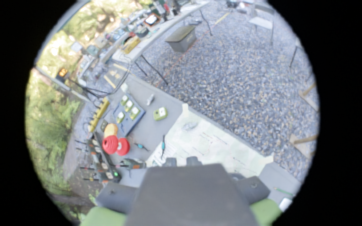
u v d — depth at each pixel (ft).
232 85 4.001
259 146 2.748
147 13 10.165
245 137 3.102
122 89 2.598
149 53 7.667
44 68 20.382
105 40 9.432
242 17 5.390
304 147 1.631
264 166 0.906
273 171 0.812
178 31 5.536
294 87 2.510
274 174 0.787
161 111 1.768
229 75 4.196
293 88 2.531
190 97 4.602
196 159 0.309
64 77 3.586
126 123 2.069
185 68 5.389
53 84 12.316
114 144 1.484
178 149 1.487
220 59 4.698
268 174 0.835
